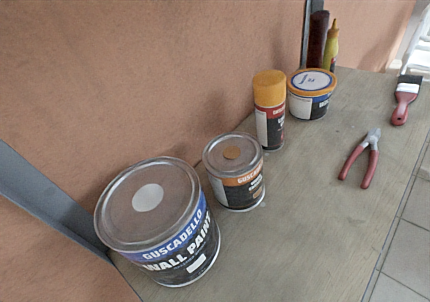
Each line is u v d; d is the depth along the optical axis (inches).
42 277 14.57
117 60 13.01
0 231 11.82
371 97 24.19
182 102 17.91
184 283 14.54
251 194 16.36
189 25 15.73
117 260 16.67
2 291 13.03
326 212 16.46
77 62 11.57
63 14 10.45
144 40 13.75
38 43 10.17
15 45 9.64
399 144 19.44
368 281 13.37
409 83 23.71
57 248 14.60
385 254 52.71
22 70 10.11
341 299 12.86
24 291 14.02
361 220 15.65
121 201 12.51
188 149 20.58
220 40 18.47
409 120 21.09
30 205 11.78
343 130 21.64
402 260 51.33
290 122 23.68
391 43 83.58
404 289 47.73
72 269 16.06
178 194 12.18
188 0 14.96
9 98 10.13
